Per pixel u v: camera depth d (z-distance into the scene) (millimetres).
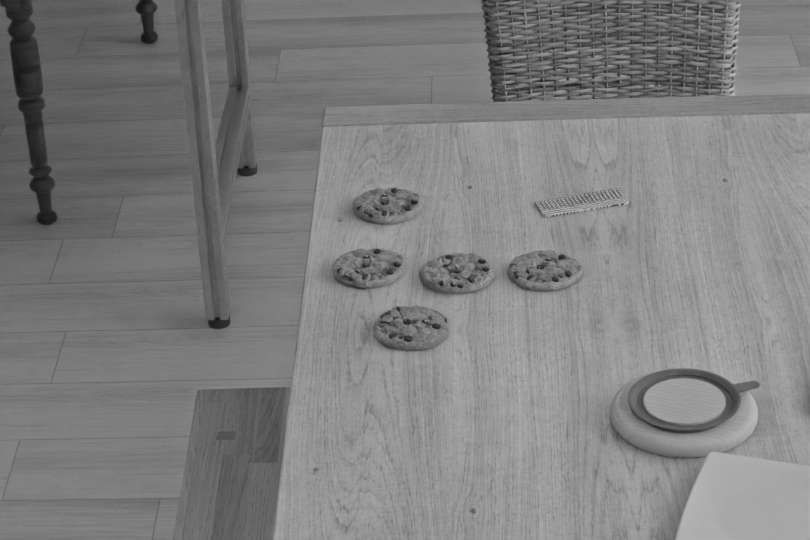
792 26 5503
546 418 2680
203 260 4255
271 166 4939
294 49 5499
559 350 2814
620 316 2881
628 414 2646
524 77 3781
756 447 2605
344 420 2695
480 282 2954
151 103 5260
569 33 3762
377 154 3322
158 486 3870
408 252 3054
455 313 2906
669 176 3220
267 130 5101
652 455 2601
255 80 5347
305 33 5584
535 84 3787
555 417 2681
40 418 4076
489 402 2716
